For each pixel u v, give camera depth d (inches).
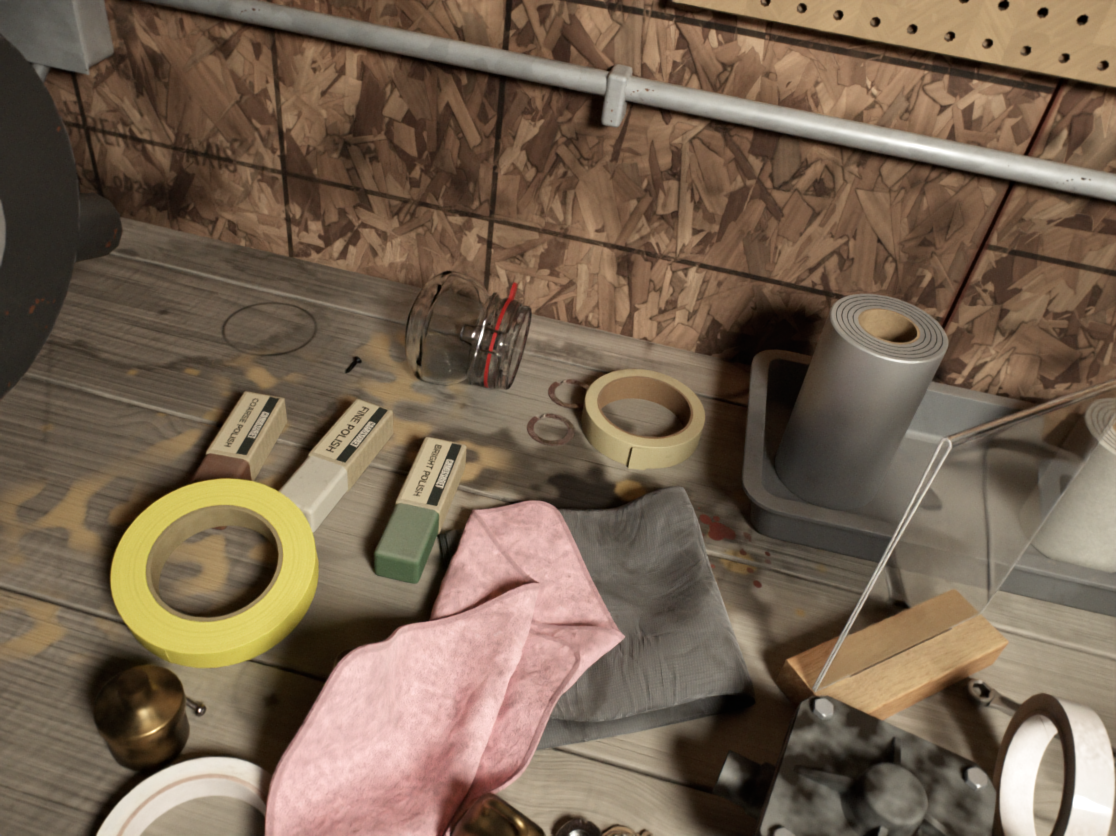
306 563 23.17
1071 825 18.23
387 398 30.46
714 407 32.01
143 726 19.28
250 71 31.82
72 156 23.51
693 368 33.58
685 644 23.01
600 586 25.15
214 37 31.35
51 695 21.31
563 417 30.70
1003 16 24.38
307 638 23.24
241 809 19.83
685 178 30.42
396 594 24.56
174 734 20.02
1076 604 26.50
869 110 27.68
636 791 21.13
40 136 22.25
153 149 34.82
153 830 19.31
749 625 25.09
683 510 26.31
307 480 25.92
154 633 21.67
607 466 29.17
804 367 31.31
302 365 31.26
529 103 30.11
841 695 22.41
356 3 29.43
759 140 29.04
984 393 31.05
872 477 27.83
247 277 34.79
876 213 29.60
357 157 32.91
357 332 32.98
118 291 33.24
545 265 33.82
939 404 31.08
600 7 27.70
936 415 31.31
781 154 29.15
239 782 19.52
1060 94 26.15
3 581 23.52
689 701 22.44
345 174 33.47
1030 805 21.39
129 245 35.53
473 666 21.94
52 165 22.89
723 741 22.36
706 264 32.20
